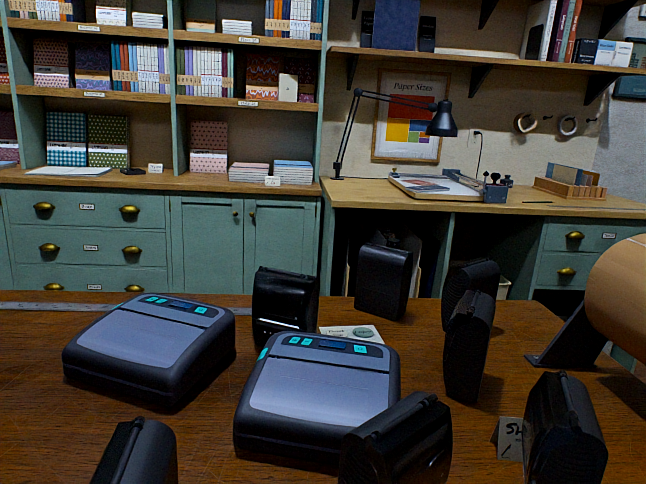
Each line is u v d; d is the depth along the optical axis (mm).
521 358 618
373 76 2191
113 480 248
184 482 385
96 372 489
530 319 741
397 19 1982
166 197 1889
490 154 2352
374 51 1937
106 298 724
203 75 1948
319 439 400
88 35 1978
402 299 703
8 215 1859
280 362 471
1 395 480
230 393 506
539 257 1880
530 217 1934
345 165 2307
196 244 1965
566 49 2016
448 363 512
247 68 2062
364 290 719
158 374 466
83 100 2122
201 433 442
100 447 417
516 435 431
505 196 1808
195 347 498
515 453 431
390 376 457
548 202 1926
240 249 1981
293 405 419
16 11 1821
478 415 494
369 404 421
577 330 587
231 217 1942
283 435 405
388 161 2319
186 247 1965
